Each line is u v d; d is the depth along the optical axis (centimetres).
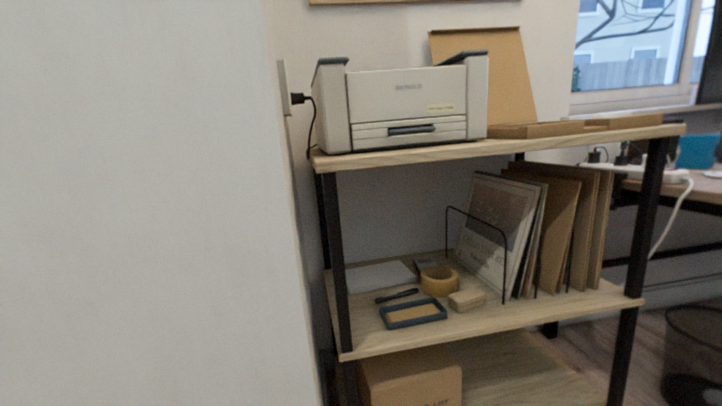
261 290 45.9
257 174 41.7
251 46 37.9
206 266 43.7
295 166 105.9
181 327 45.3
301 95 68.9
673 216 78.0
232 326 46.5
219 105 38.9
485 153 60.7
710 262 147.8
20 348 42.3
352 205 112.5
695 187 76.2
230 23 36.9
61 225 39.4
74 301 42.0
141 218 40.7
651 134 65.7
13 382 43.3
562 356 123.5
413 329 74.8
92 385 45.3
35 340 42.4
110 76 36.3
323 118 62.4
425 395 83.2
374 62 101.8
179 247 42.4
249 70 38.5
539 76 111.9
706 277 149.8
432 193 116.4
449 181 116.3
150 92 37.4
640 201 73.9
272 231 44.0
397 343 70.4
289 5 93.9
